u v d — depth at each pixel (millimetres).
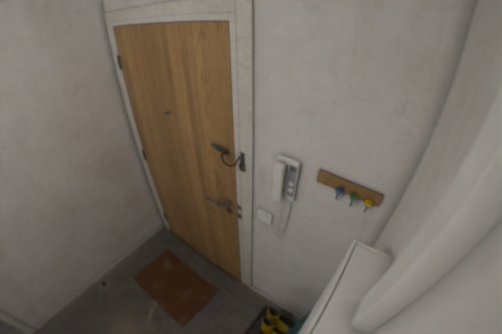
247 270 1780
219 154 1227
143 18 1052
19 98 1048
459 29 405
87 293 1843
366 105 665
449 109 441
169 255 2226
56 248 1525
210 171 1361
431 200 373
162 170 1785
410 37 491
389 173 719
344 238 993
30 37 976
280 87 825
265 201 1209
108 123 1613
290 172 971
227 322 1718
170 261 2172
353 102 687
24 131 1132
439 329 156
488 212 146
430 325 175
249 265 1706
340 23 586
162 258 2196
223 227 1629
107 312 1722
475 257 158
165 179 1835
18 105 1056
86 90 1385
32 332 1432
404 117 605
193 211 1807
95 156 1612
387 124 650
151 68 1220
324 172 878
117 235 2023
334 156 829
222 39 849
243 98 941
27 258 1330
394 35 515
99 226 1826
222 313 1781
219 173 1315
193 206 1758
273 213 1219
